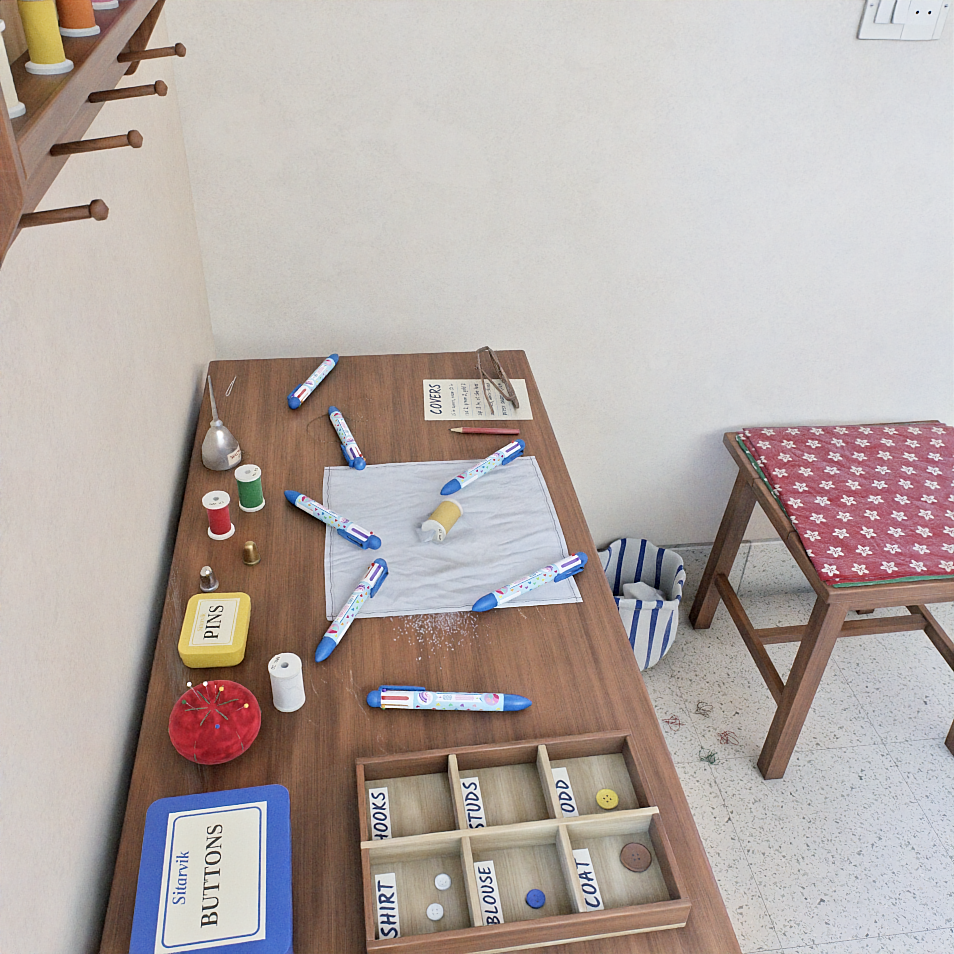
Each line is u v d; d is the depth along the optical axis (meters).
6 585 0.560
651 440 1.721
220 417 1.183
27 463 0.607
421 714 0.817
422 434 1.169
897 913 1.438
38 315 0.644
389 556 0.980
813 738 1.701
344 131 1.317
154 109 1.096
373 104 1.301
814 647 1.449
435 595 0.936
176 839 0.666
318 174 1.348
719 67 1.336
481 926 0.637
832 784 1.623
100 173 0.832
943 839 1.544
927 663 1.860
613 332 1.573
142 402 0.951
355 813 0.736
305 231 1.395
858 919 1.428
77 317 0.737
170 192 1.171
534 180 1.397
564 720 0.818
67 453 0.693
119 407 0.856
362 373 1.284
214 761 0.751
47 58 0.571
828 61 1.352
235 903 0.629
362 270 1.445
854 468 1.579
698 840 0.729
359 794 0.717
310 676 0.847
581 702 0.834
